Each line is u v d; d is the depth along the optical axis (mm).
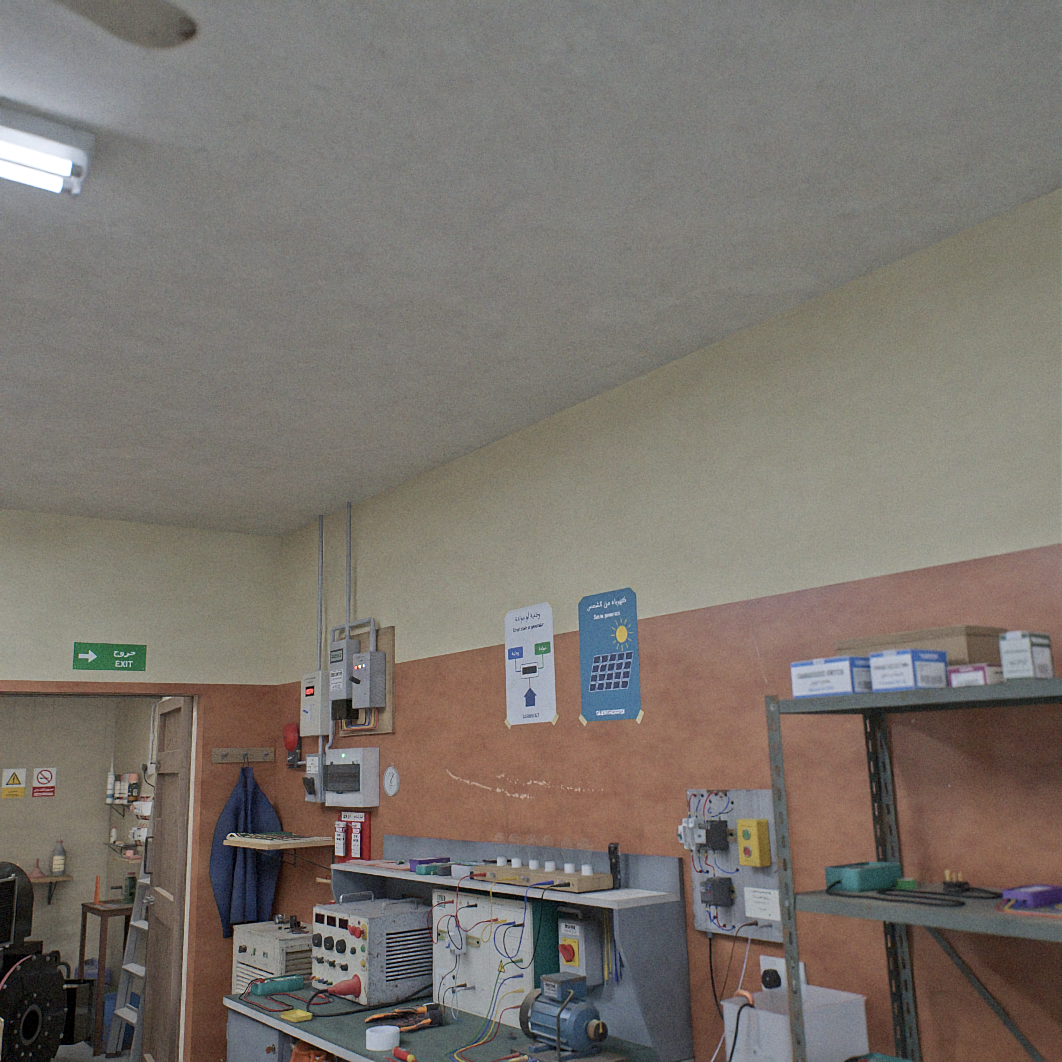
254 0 1739
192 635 5401
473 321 3028
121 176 2241
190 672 5359
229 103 2006
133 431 3919
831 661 2345
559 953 3374
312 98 1998
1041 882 2267
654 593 3336
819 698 2301
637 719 3334
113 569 5232
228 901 5164
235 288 2777
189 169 2222
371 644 4711
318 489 4815
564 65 1924
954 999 2397
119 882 7461
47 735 7663
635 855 3249
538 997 3355
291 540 5672
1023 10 1818
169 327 3009
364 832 4661
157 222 2432
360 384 3503
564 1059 2905
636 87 1993
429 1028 3409
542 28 1825
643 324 3084
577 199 2385
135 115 2034
